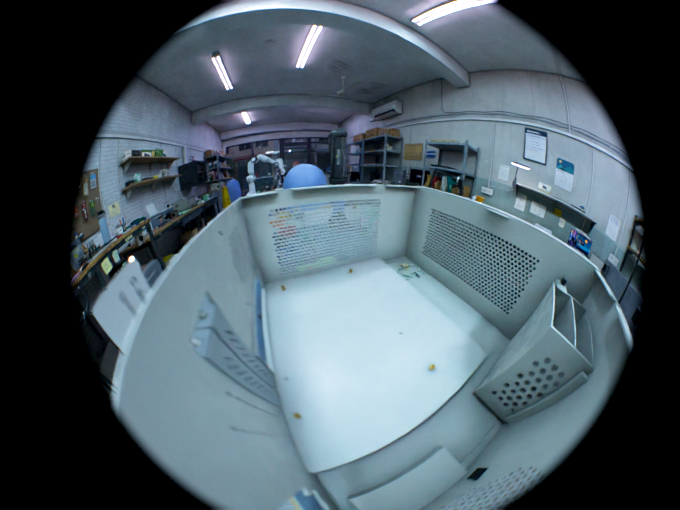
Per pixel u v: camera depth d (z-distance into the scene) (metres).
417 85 1.863
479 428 0.080
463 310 0.253
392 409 0.115
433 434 0.092
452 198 0.256
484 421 0.086
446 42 0.536
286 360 0.157
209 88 0.929
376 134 2.899
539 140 0.732
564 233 0.805
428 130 2.183
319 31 0.555
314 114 3.876
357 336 0.197
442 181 1.969
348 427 0.098
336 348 0.180
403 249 0.407
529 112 0.644
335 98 2.747
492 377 0.107
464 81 1.063
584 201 0.451
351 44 0.891
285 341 0.180
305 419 0.101
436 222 0.304
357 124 4.027
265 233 0.235
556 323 0.083
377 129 2.844
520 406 0.060
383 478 0.054
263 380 0.102
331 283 0.289
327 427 0.097
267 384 0.108
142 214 0.758
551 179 0.801
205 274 0.071
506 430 0.054
